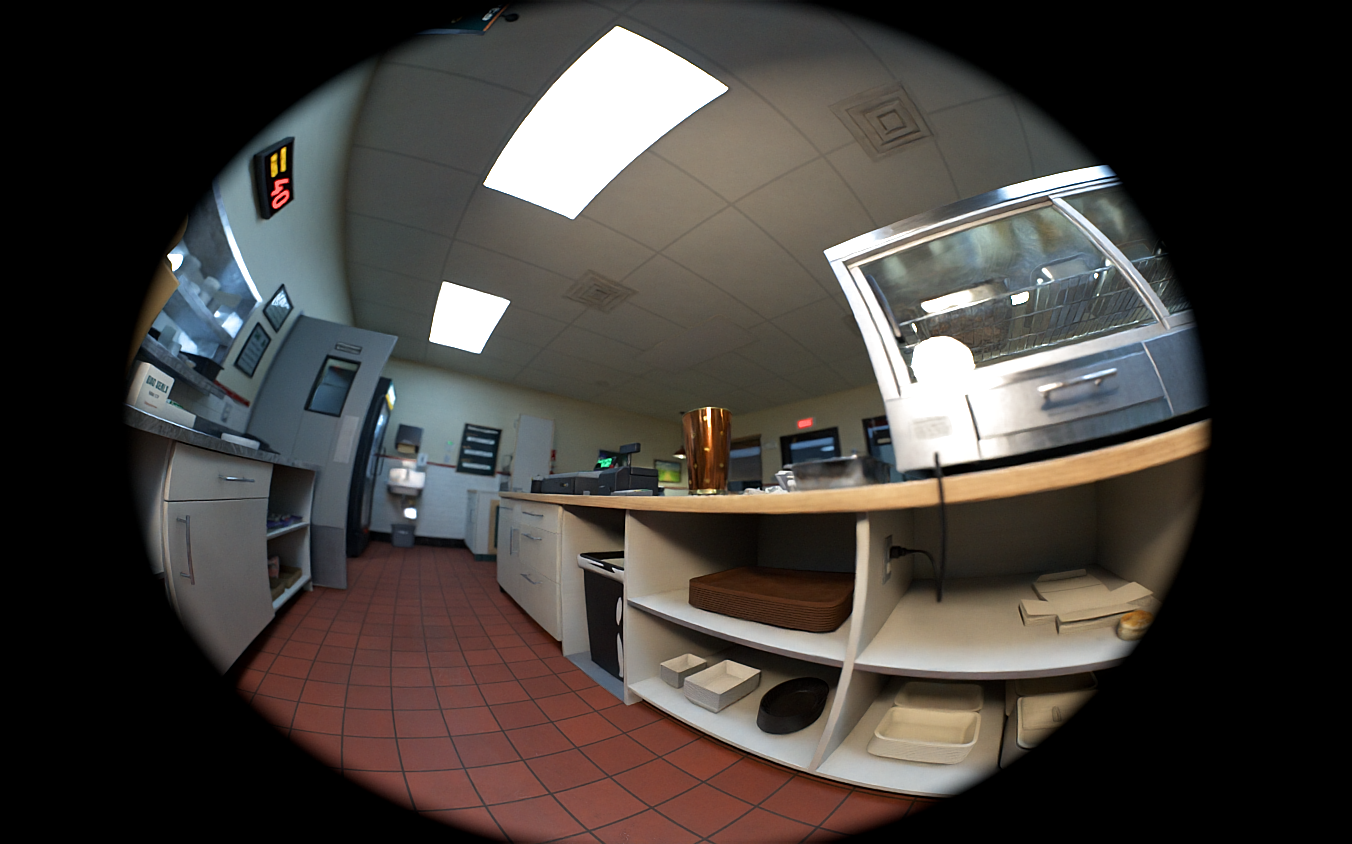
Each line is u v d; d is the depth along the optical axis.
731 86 0.566
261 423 0.909
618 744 0.421
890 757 0.180
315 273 1.051
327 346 1.269
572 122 0.767
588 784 0.237
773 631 0.526
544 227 1.500
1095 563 0.276
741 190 1.231
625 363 3.497
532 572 1.307
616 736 0.460
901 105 0.442
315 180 0.474
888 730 0.260
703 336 2.858
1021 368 0.286
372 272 1.577
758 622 0.589
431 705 0.418
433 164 0.843
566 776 0.256
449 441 3.347
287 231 0.561
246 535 0.386
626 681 0.683
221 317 0.488
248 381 0.774
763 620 0.563
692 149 0.973
